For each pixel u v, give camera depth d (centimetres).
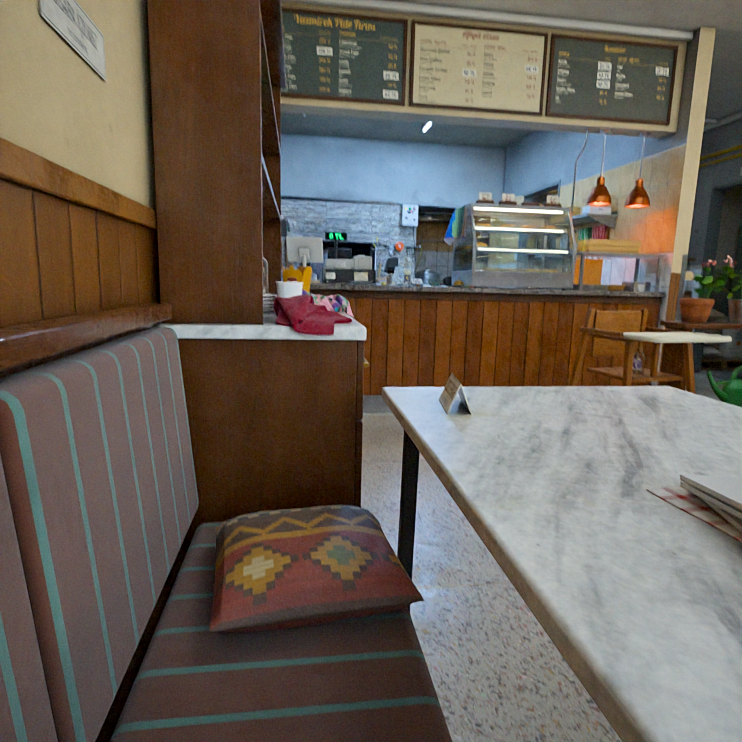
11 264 58.3
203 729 61.1
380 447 310.3
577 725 117.9
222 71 108.6
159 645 74.7
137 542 71.6
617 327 272.0
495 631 149.0
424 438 77.7
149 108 112.1
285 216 677.8
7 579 41.5
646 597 39.3
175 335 103.3
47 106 66.6
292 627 79.3
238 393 118.5
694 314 279.8
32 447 46.9
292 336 116.5
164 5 105.0
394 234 701.3
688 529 50.6
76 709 51.0
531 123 380.7
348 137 679.1
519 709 121.9
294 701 65.4
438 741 60.3
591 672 32.4
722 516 52.5
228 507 122.8
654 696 29.8
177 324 113.9
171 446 93.0
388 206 693.8
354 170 690.5
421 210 789.5
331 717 63.2
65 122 71.7
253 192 113.5
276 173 234.5
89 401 59.9
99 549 59.2
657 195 412.8
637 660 32.7
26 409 46.5
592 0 337.9
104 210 83.0
